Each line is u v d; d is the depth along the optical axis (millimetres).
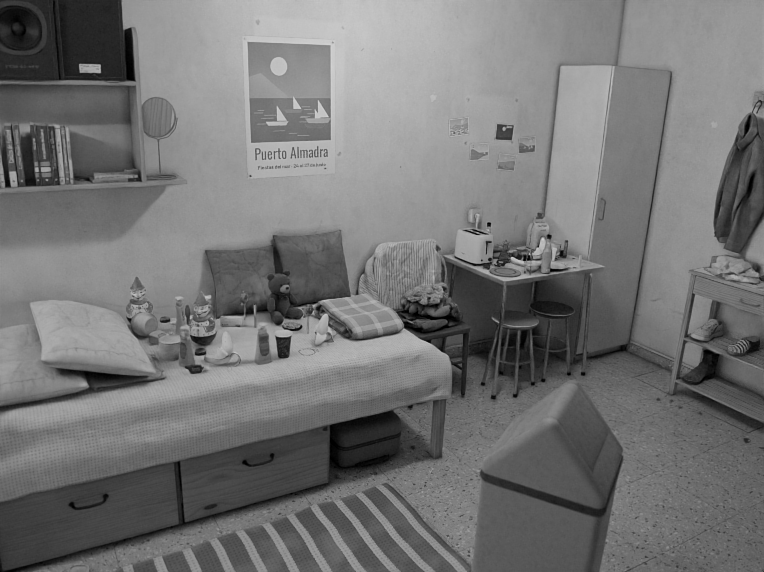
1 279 2799
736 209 3533
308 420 2644
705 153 3795
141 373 2393
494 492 1904
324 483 2861
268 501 2719
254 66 3094
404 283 3754
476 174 3951
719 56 3637
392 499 2752
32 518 2216
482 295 4257
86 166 2847
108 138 2860
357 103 3421
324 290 3398
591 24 4075
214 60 2994
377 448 3021
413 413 3518
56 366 2221
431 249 3782
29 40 2409
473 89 3764
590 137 3882
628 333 4427
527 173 4155
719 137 3703
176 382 2461
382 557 2407
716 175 3750
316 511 2649
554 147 4158
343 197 3539
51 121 2725
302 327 3079
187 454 2411
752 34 3449
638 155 3970
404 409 3559
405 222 3789
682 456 3168
